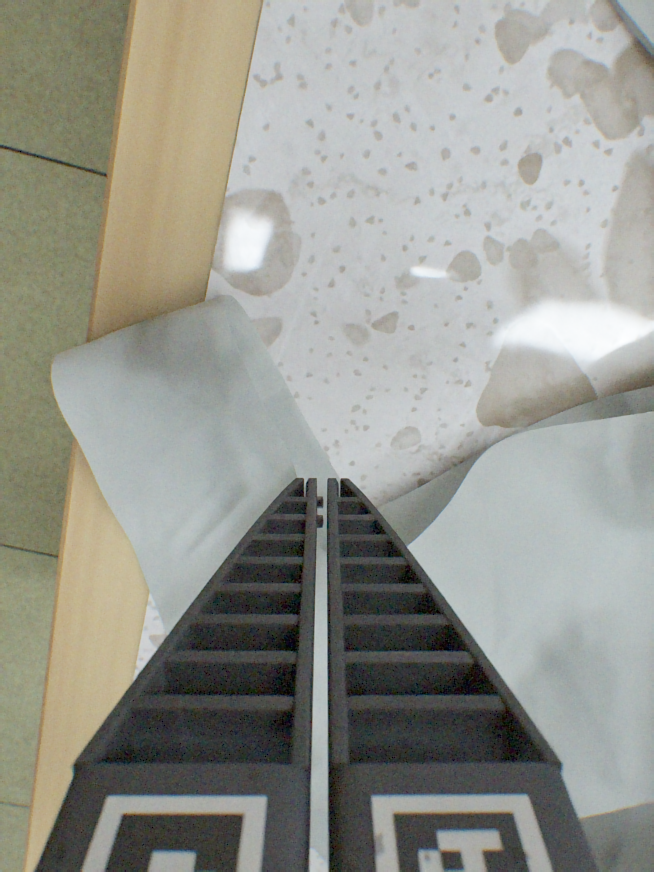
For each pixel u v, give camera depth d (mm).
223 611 94
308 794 62
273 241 180
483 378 196
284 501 123
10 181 853
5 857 1345
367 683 80
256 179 174
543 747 65
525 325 190
